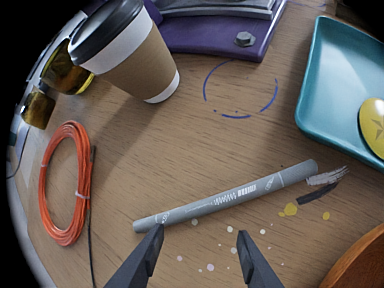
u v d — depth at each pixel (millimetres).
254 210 134
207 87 162
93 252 168
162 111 170
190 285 136
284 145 136
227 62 161
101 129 191
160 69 130
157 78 135
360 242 71
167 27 178
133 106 182
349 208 115
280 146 137
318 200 123
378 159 109
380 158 109
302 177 120
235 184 141
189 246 142
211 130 153
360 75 121
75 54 76
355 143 117
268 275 61
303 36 146
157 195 156
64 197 197
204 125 156
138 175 165
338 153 124
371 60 119
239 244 94
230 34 151
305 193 127
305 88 119
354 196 115
